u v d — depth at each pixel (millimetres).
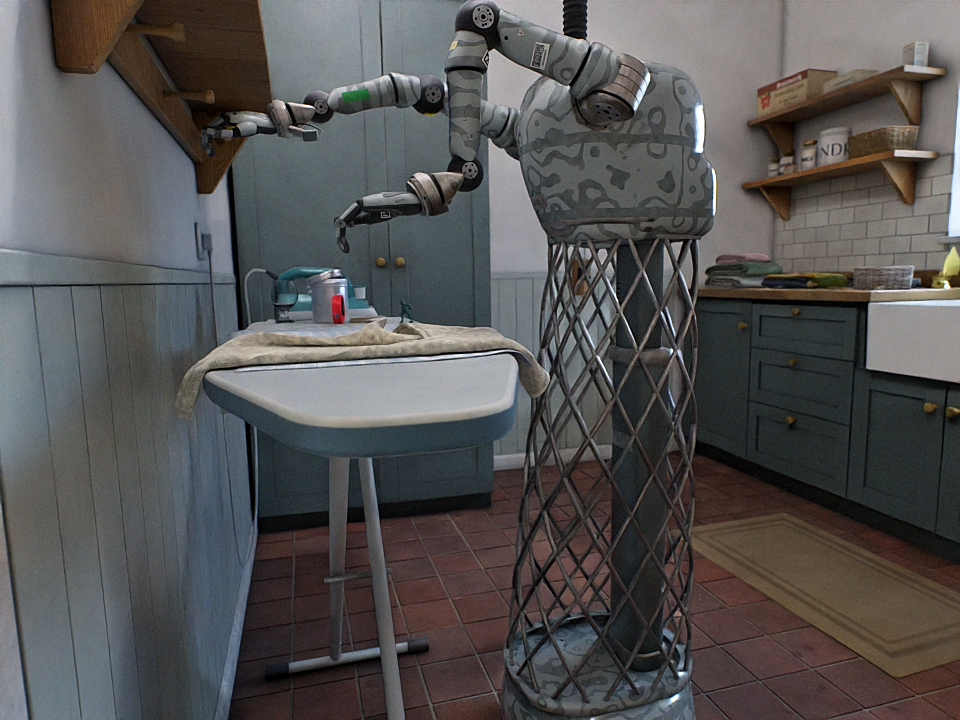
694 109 1095
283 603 1936
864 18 2930
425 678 1559
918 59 2607
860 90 2774
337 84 2306
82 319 659
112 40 655
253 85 1331
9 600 433
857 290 2392
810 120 3266
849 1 3003
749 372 2947
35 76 587
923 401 2130
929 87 2652
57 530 563
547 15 3039
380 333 862
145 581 844
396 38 2336
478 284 2539
